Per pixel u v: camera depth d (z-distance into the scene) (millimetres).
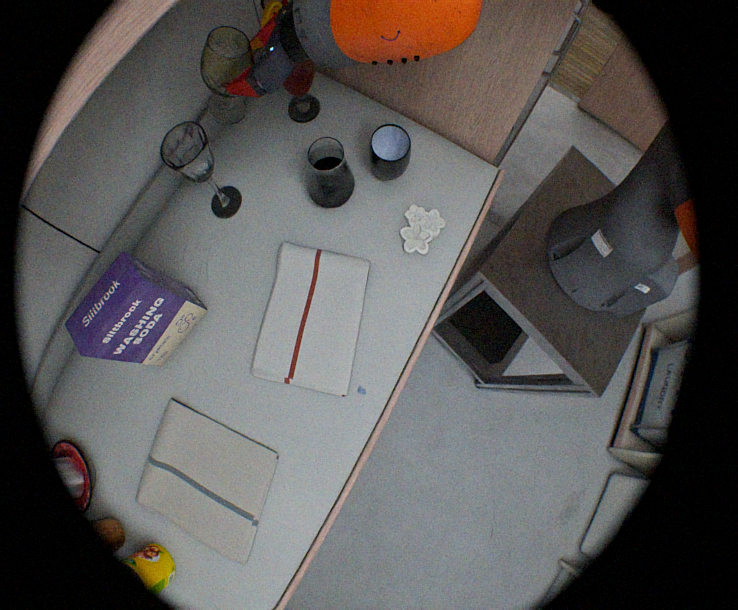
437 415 1343
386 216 610
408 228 591
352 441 505
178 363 545
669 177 390
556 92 1802
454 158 641
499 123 547
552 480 1249
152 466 483
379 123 669
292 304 562
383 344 545
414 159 642
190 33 505
